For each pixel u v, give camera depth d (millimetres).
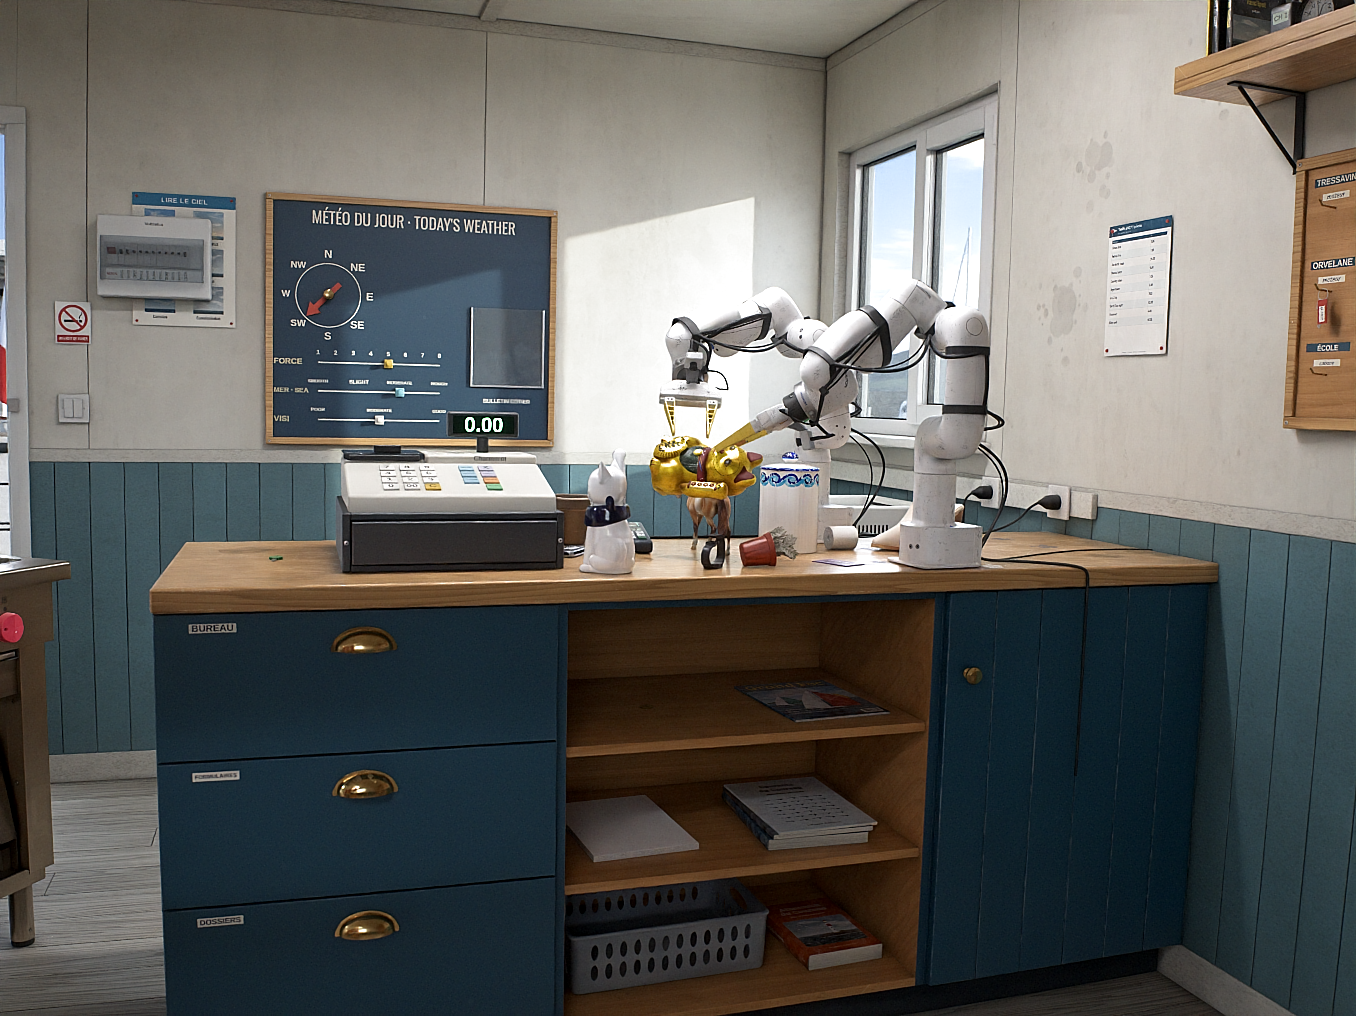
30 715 2473
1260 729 2277
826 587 2113
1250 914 2296
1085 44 2780
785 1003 2209
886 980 2279
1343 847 2083
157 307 3559
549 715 1992
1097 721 2346
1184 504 2480
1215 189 2386
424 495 2033
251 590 1809
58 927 2616
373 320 3746
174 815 1818
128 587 3610
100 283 3437
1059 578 2267
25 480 3476
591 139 3930
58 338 3480
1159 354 2556
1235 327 2341
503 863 1991
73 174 3454
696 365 2384
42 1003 2279
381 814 1919
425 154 3768
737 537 2645
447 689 1934
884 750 2419
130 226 3447
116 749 3642
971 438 2119
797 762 2731
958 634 2225
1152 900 2437
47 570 2439
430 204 3759
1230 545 2355
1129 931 2426
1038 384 2985
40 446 3498
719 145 4070
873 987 2266
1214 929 2390
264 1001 1887
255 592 1811
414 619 1906
